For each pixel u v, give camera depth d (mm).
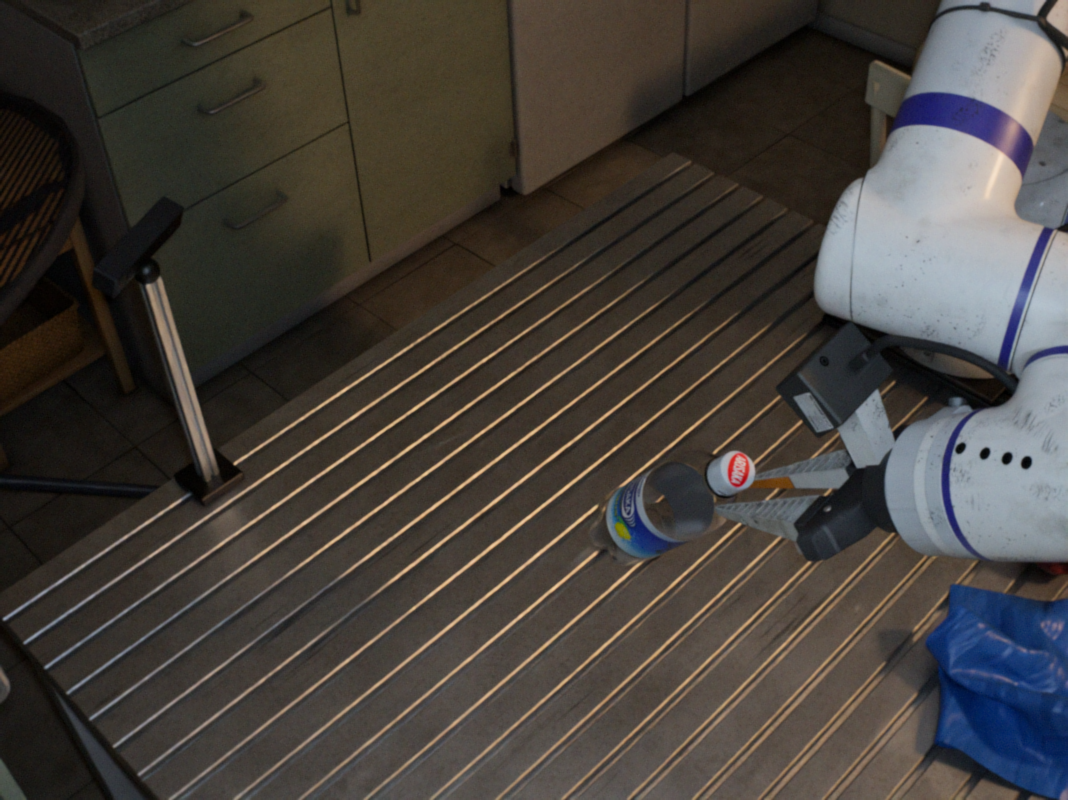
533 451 1520
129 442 2654
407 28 2623
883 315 865
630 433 1535
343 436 1550
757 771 1208
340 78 2557
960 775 1194
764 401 1565
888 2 3551
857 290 862
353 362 1643
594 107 3172
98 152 2272
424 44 2680
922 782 1191
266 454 1533
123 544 1450
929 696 1258
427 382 1612
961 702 1237
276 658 1322
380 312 2922
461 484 1487
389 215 2855
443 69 2756
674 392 1582
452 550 1418
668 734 1242
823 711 1252
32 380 2618
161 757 1242
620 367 1620
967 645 1243
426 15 2643
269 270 2670
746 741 1232
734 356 1633
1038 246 818
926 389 1569
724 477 1020
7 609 1378
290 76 2462
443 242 3100
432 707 1274
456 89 2816
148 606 1376
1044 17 861
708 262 1761
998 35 868
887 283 849
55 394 2768
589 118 3178
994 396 1504
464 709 1271
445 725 1259
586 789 1204
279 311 2749
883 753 1215
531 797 1199
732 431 1531
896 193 859
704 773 1210
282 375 2783
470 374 1629
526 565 1402
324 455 1528
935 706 1250
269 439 1551
